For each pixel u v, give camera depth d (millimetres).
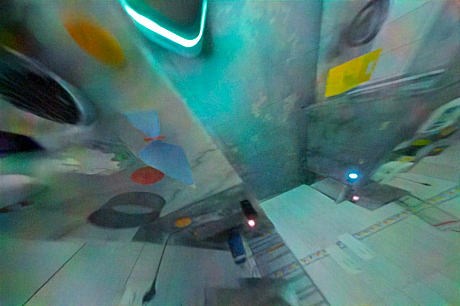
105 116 226
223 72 845
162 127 269
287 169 1972
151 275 444
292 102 1176
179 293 488
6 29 144
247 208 550
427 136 852
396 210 1460
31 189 244
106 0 151
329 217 1666
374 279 1064
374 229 1374
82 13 152
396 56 848
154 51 681
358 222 1491
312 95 1195
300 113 1295
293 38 842
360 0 685
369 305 961
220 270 810
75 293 285
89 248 352
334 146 1176
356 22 672
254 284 867
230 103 999
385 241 1254
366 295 1007
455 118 632
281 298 464
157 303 406
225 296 555
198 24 525
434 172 1052
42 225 292
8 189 216
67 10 148
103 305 309
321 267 1253
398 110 664
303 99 1192
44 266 273
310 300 1088
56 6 144
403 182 1304
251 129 1234
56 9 145
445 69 482
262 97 1050
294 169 2043
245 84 940
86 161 252
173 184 394
